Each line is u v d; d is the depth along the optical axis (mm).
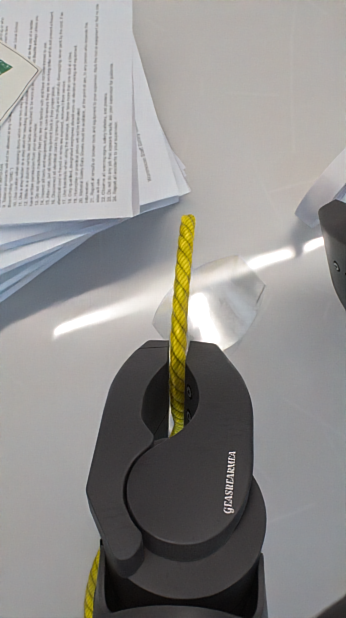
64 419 379
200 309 388
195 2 455
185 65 441
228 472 163
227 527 148
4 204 321
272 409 364
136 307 394
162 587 143
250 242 396
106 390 381
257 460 357
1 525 366
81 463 370
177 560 149
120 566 141
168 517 149
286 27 438
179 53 444
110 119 327
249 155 413
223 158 415
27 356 394
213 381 205
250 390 369
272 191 404
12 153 329
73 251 411
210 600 144
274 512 348
